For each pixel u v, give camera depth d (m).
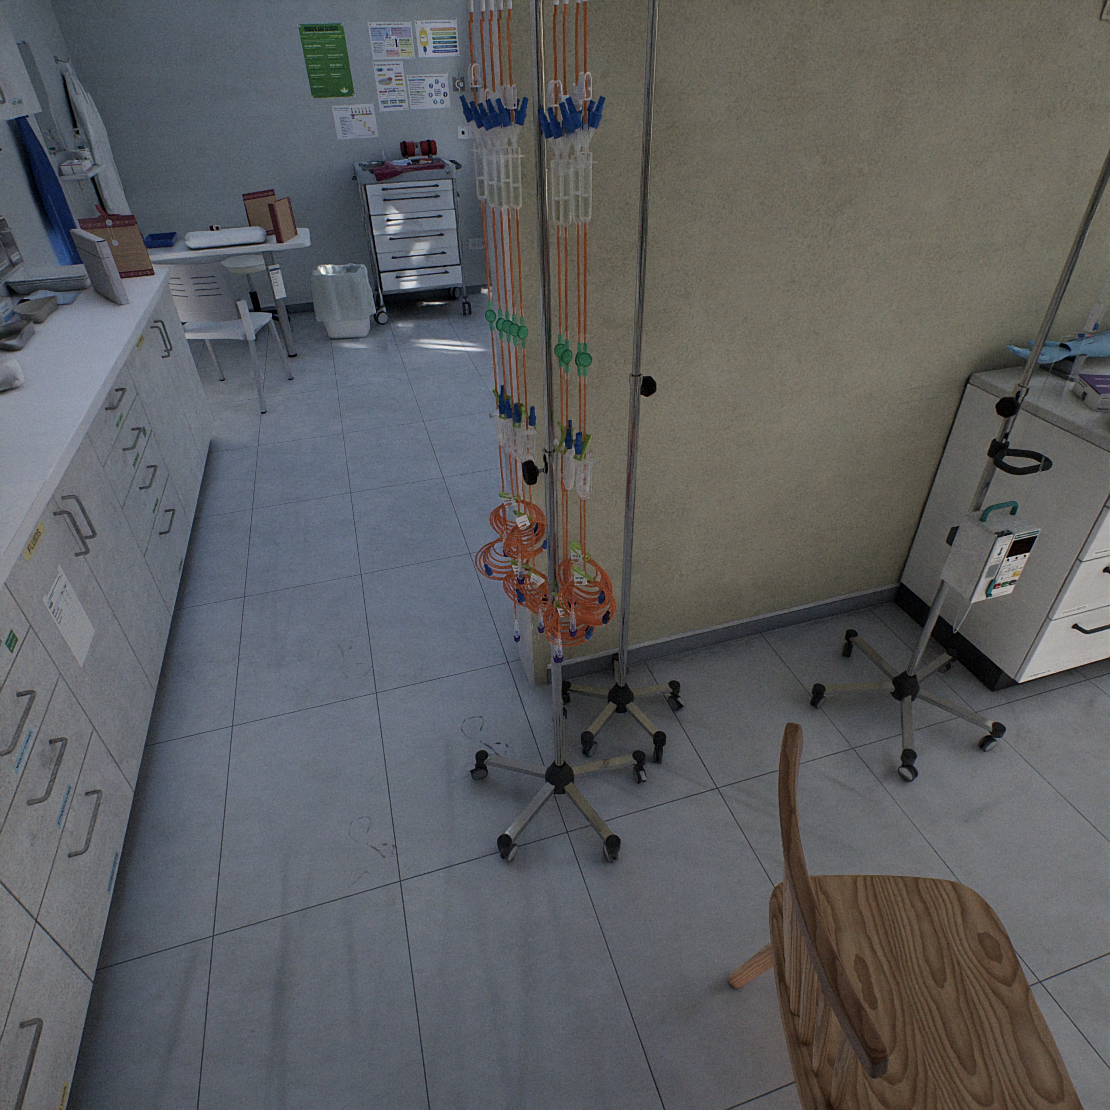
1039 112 1.710
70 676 1.676
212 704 2.290
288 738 2.170
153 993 1.588
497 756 1.984
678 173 1.539
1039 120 1.722
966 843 1.841
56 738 1.530
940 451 2.272
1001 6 1.543
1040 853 1.814
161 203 5.042
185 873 1.819
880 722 2.171
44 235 3.525
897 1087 1.047
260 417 4.083
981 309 1.997
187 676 2.395
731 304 1.755
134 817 1.956
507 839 1.776
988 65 1.608
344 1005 1.560
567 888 1.765
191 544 3.040
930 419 2.179
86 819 1.619
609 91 1.410
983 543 1.692
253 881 1.798
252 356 4.006
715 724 2.179
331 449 3.736
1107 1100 1.392
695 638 2.420
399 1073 1.454
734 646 2.457
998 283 1.963
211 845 1.882
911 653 2.411
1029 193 1.830
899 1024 1.119
